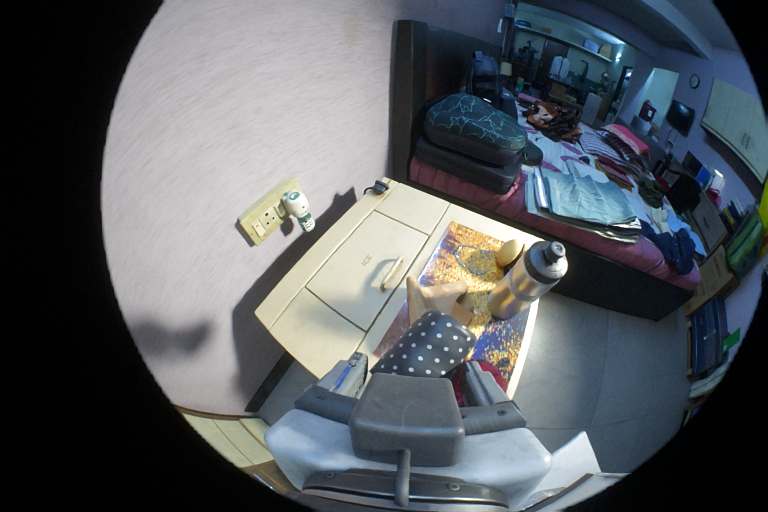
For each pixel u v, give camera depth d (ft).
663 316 2.156
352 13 1.179
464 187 2.709
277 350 1.546
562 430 1.224
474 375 0.345
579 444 0.370
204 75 0.452
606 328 2.522
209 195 0.751
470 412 0.180
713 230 1.993
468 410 0.185
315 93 1.324
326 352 0.874
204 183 0.697
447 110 2.268
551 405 1.637
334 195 2.045
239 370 0.900
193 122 0.508
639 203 2.772
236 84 0.693
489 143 2.119
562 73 14.344
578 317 2.769
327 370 0.791
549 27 16.955
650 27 4.796
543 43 18.651
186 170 0.545
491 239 1.668
